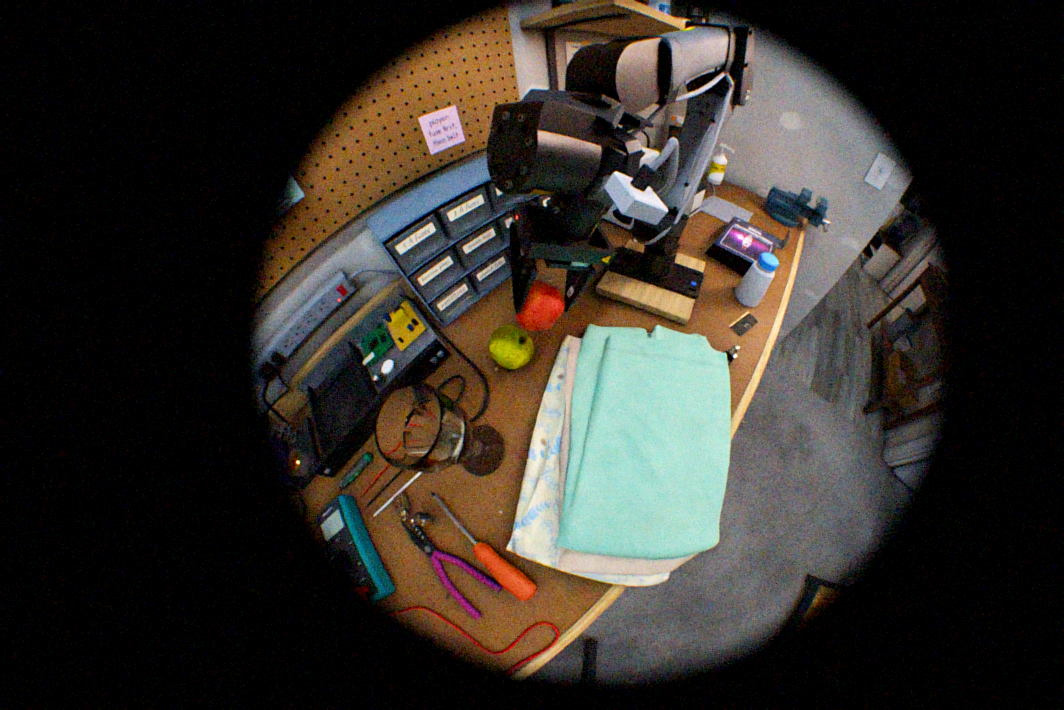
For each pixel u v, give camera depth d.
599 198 0.191
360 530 0.208
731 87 0.201
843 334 1.498
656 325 0.430
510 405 0.351
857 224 0.575
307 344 0.309
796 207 0.602
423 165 0.331
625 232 0.585
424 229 0.296
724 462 0.289
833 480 0.950
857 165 0.453
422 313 0.445
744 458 1.082
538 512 0.256
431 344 0.351
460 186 0.316
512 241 0.260
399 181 0.314
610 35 0.385
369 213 0.315
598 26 0.297
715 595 0.721
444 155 0.350
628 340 0.388
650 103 0.157
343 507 0.212
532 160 0.119
